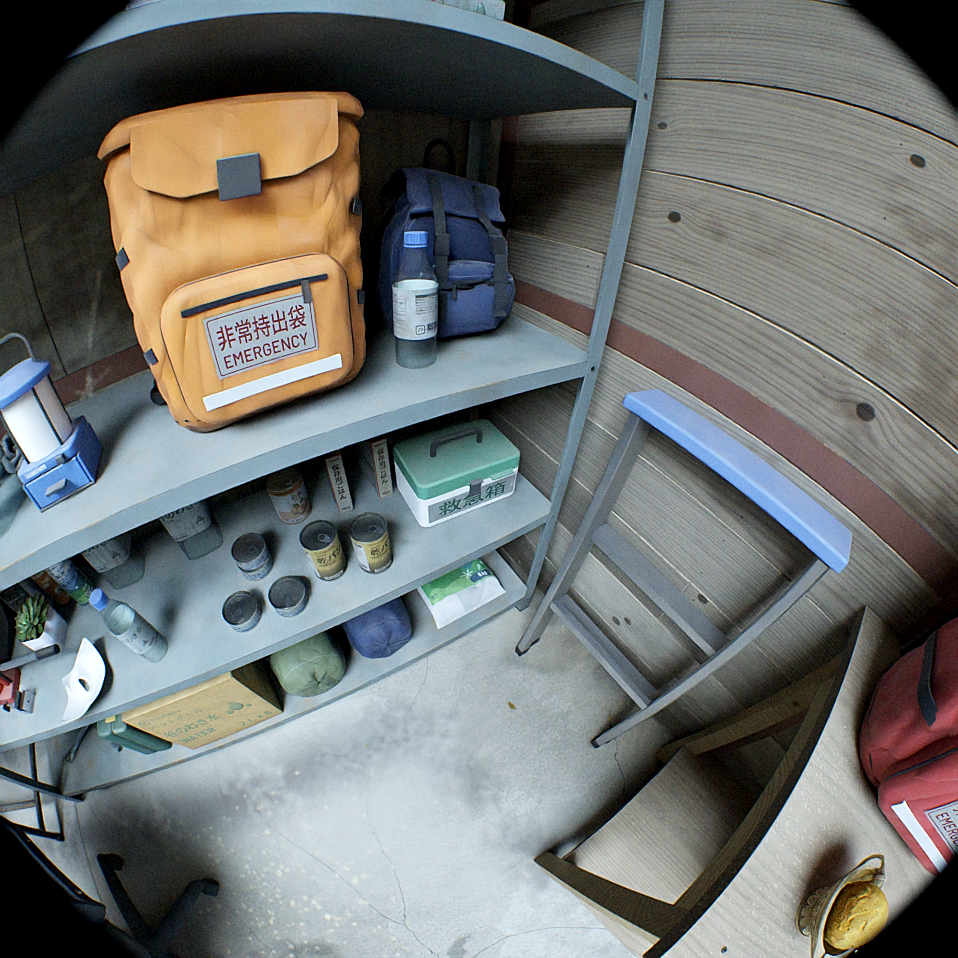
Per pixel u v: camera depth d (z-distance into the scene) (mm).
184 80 170
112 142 136
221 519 791
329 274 345
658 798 651
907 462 305
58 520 266
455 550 804
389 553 735
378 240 575
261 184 253
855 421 362
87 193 280
